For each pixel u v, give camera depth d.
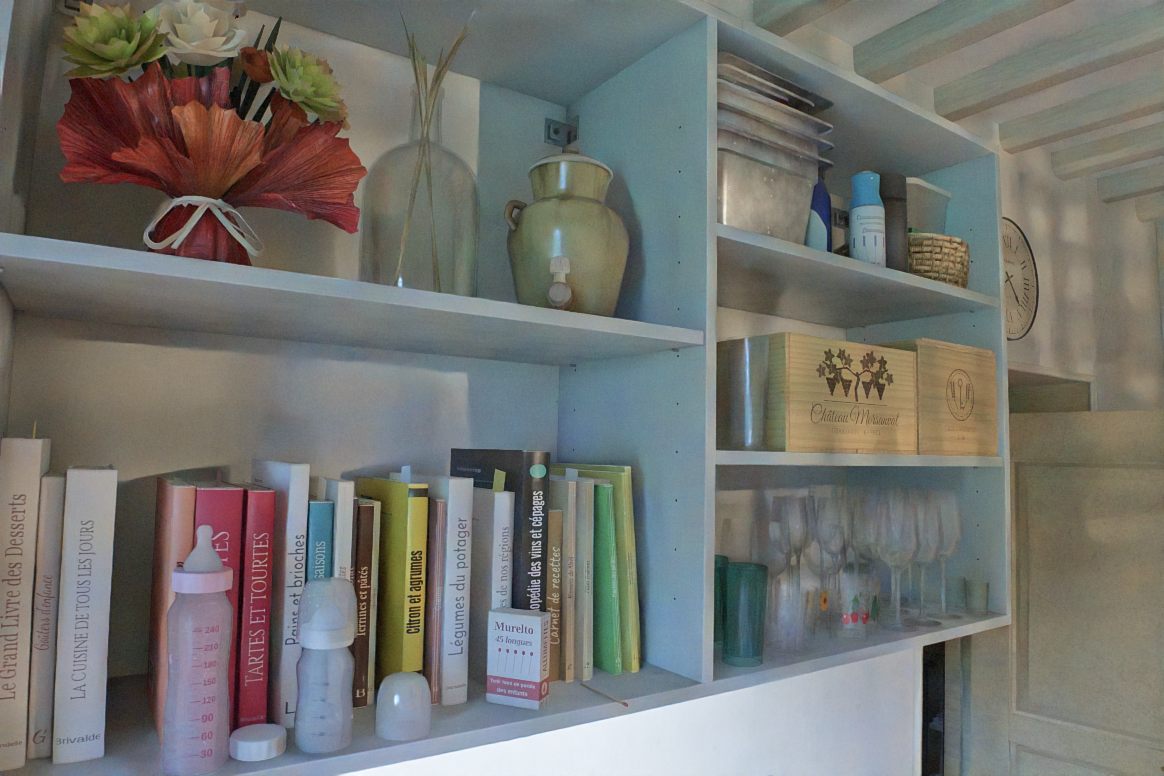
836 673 1.620
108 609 0.663
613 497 0.998
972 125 2.092
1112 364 2.540
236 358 0.985
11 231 0.721
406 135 1.138
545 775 1.205
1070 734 2.236
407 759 0.716
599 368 1.163
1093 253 2.506
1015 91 1.826
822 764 1.580
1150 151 2.149
